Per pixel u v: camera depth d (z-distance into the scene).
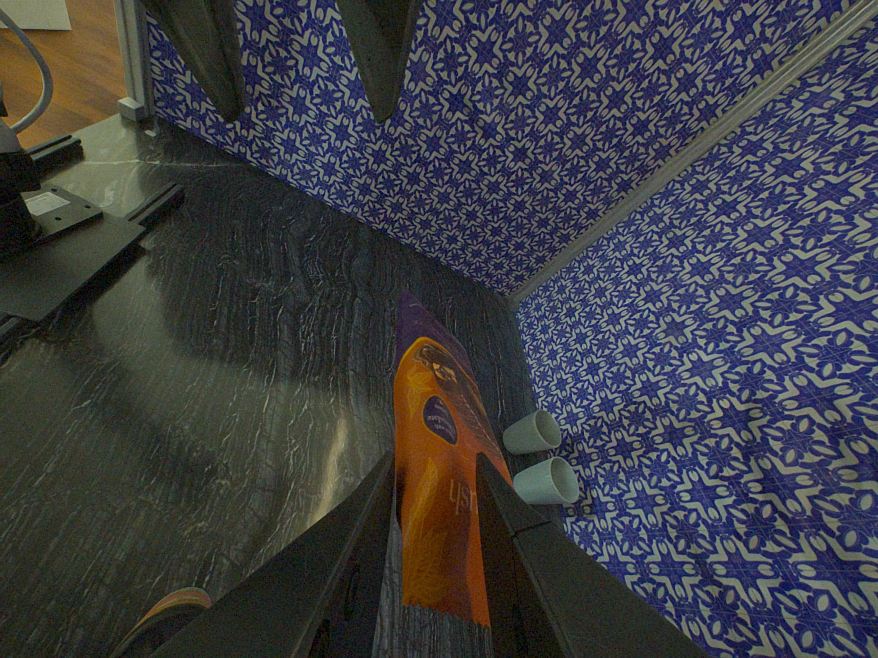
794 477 0.397
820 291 0.437
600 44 0.544
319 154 0.692
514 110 0.623
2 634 0.244
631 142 0.669
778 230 0.503
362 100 0.611
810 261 0.457
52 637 0.255
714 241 0.580
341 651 0.051
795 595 0.365
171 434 0.368
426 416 0.115
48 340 0.353
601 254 0.805
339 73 0.578
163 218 0.515
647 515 0.518
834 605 0.341
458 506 0.094
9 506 0.278
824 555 0.358
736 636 0.392
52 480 0.300
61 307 0.376
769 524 0.401
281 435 0.434
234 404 0.422
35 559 0.271
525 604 0.052
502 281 0.999
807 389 0.415
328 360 0.541
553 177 0.730
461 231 0.850
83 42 1.586
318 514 0.406
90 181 0.481
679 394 0.541
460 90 0.597
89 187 0.475
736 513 0.430
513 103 0.614
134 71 0.560
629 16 0.516
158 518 0.325
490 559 0.076
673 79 0.582
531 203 0.783
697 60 0.560
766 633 0.373
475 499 0.101
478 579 0.090
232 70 0.082
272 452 0.416
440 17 0.518
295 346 0.520
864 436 0.363
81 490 0.306
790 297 0.462
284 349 0.507
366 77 0.139
